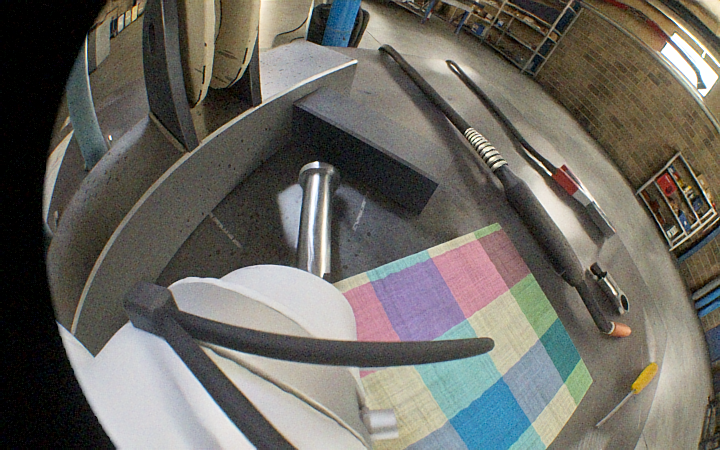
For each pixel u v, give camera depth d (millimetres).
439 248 271
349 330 80
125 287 71
